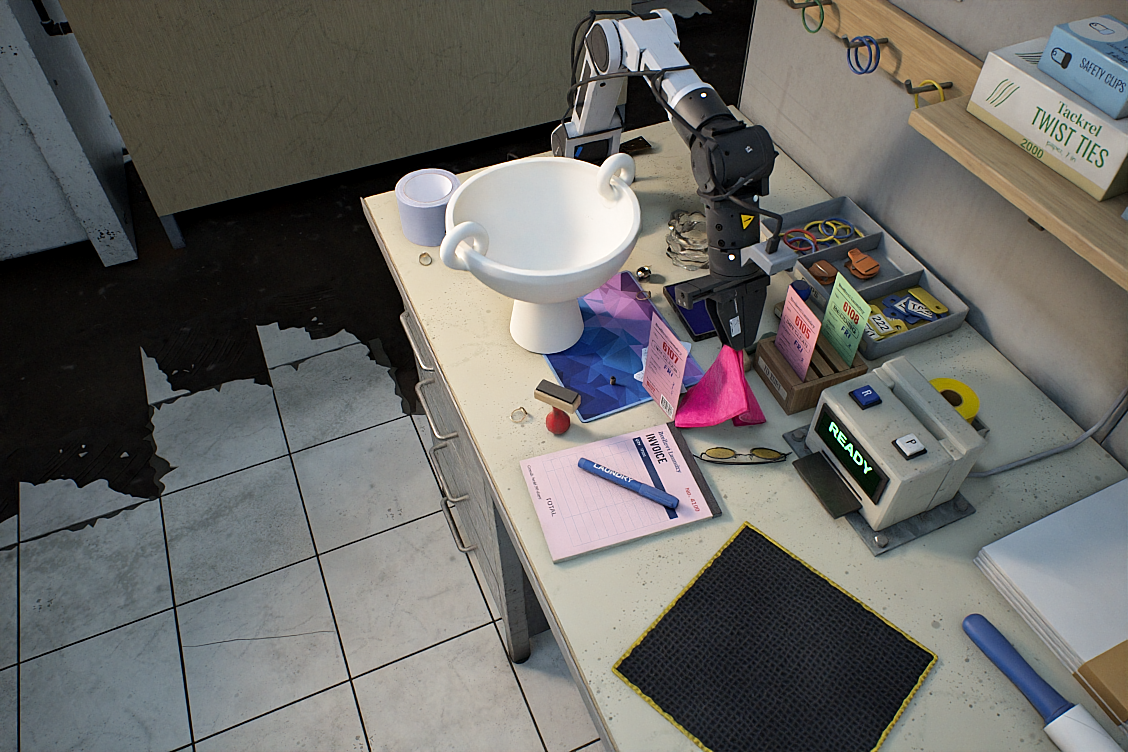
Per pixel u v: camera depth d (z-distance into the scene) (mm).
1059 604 908
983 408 1129
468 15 2603
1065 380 1111
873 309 1227
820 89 1391
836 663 893
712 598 944
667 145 1552
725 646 906
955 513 1013
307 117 2620
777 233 847
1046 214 819
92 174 2440
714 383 1058
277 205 2917
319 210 2896
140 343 2484
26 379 2383
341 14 2444
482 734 1723
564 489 1036
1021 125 878
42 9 2141
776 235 849
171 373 2402
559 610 939
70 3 2149
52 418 2291
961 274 1226
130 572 1974
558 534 994
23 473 2173
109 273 2684
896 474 921
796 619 927
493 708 1758
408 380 2379
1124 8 890
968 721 855
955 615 932
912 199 1272
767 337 1176
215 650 1846
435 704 1764
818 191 1455
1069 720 814
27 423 2279
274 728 1733
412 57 2624
